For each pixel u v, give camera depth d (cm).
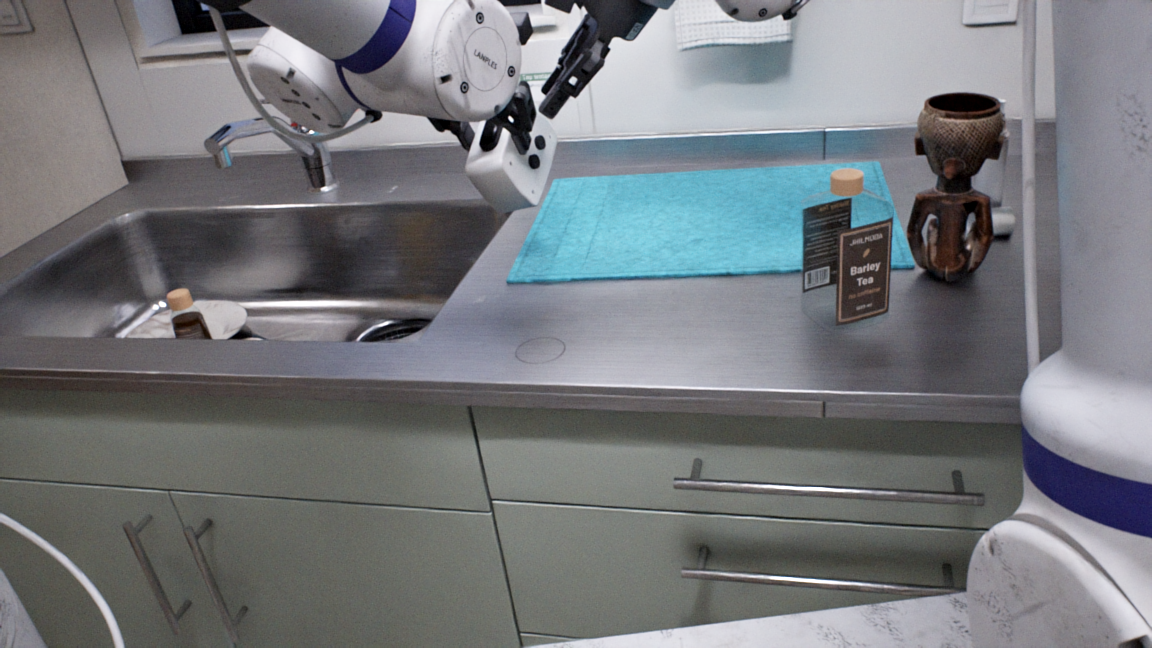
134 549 118.7
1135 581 39.4
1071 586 41.9
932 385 85.0
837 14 129.7
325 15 63.4
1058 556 42.5
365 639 124.3
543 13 139.0
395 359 101.2
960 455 88.4
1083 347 41.5
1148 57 35.1
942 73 130.4
